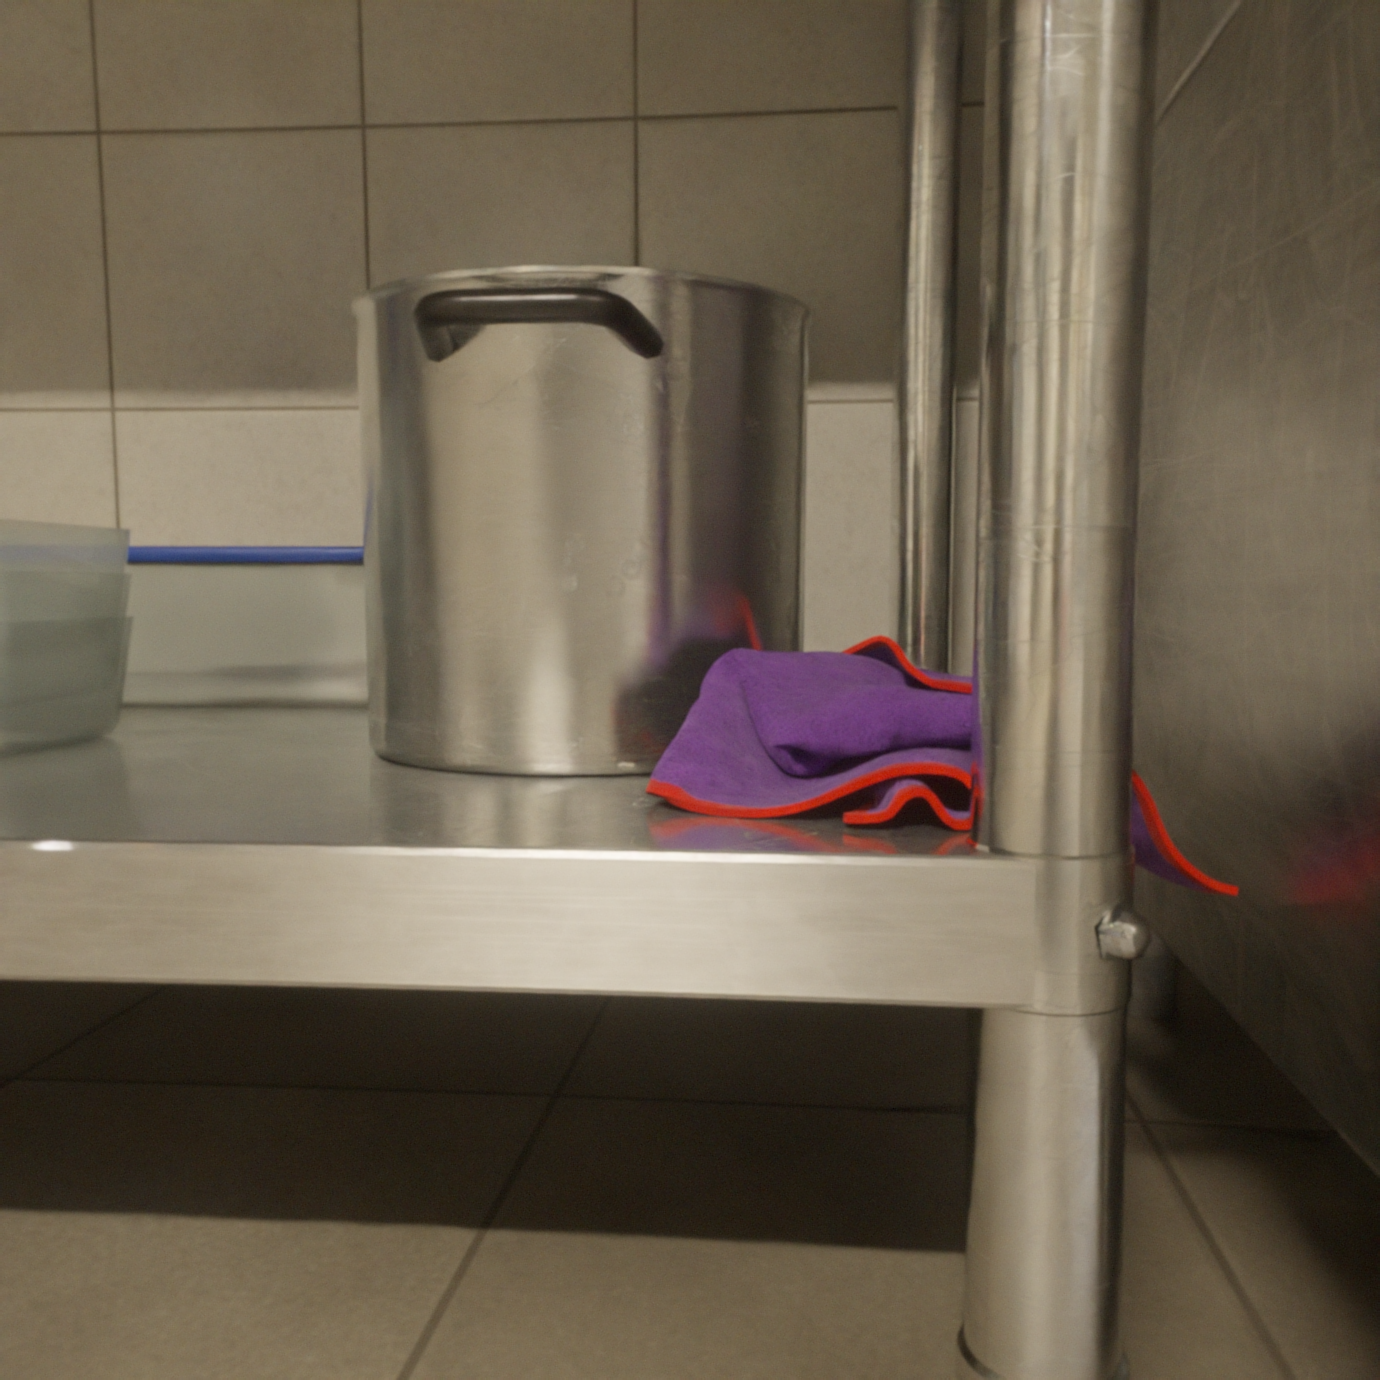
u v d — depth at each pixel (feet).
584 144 3.107
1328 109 1.223
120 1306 1.638
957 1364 1.210
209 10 3.172
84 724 2.154
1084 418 1.072
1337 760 1.174
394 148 3.154
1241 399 1.460
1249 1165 2.023
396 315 1.586
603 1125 2.156
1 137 3.251
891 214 3.048
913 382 2.831
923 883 1.116
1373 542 1.102
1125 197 1.065
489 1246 1.770
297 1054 2.486
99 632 3.333
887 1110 2.218
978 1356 1.182
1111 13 1.047
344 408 3.220
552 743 1.550
